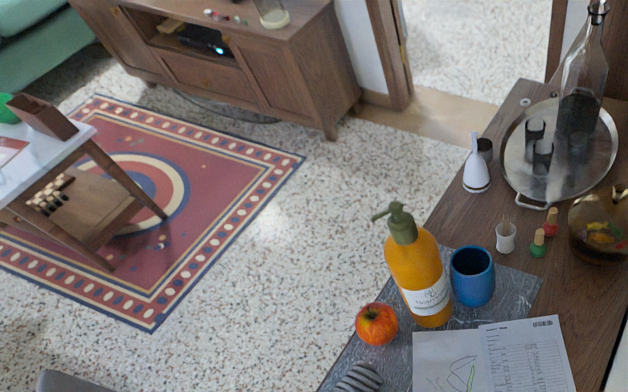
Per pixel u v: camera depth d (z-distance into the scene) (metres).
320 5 1.730
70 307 1.704
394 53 1.968
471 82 2.304
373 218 0.438
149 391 1.536
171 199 1.952
